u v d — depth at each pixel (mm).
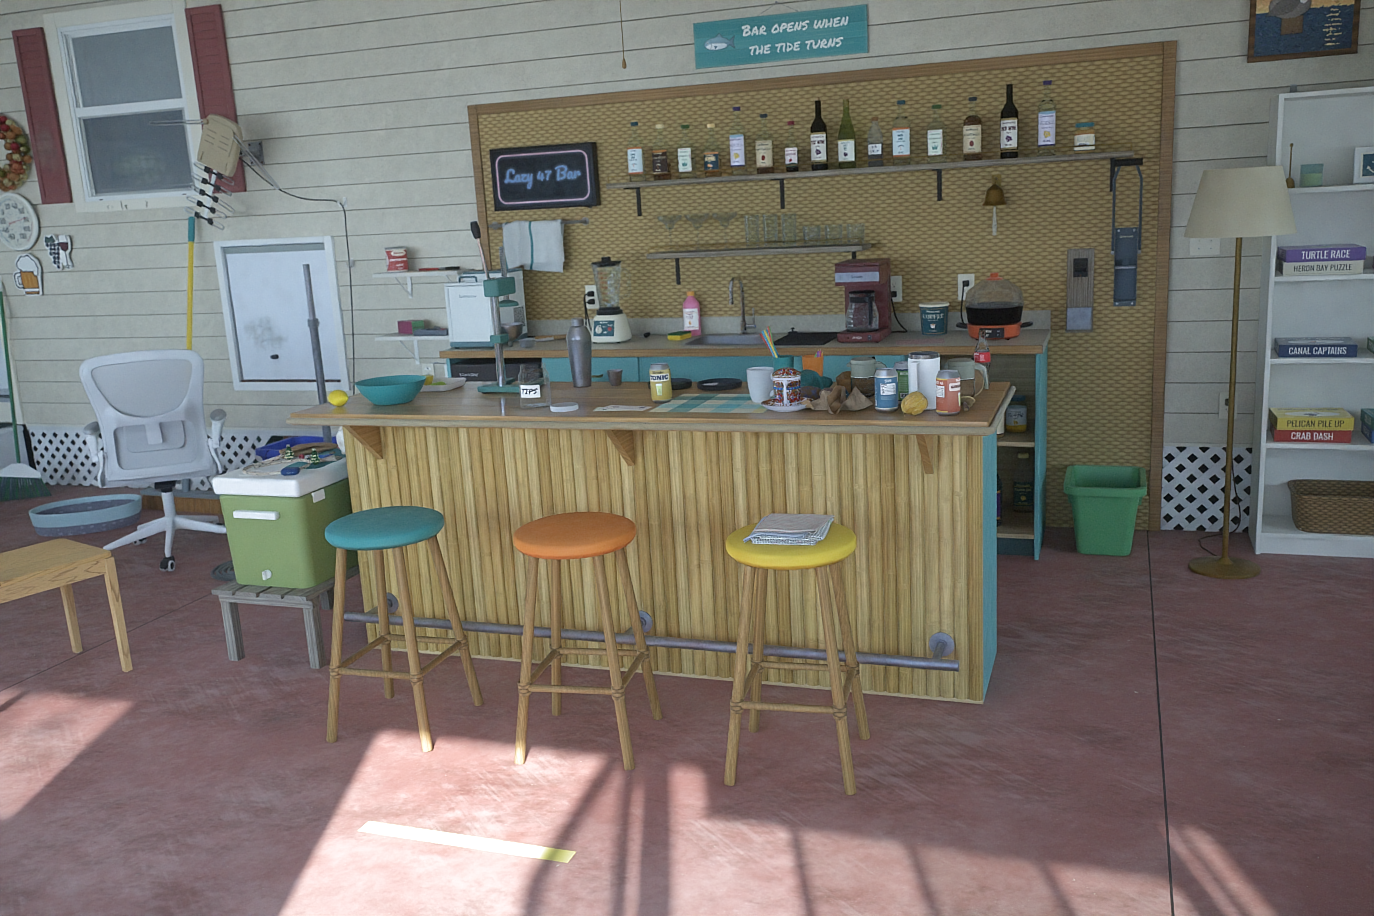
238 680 4115
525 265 5890
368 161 6165
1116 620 4203
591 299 5855
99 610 4953
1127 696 3595
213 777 3411
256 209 6458
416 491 4107
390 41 5961
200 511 6515
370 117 6099
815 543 3039
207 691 4035
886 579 3598
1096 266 5054
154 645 4504
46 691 4119
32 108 6800
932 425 3234
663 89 5507
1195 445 5095
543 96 5757
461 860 2902
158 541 5973
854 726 3496
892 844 2864
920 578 3561
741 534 3177
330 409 3991
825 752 3346
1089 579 4640
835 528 3183
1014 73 4994
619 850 2905
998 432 4909
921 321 5182
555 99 5698
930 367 3353
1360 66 4596
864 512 3576
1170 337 5040
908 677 3645
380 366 6419
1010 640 4076
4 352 7286
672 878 2774
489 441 3967
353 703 3865
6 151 6954
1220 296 4943
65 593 4408
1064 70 4927
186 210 6617
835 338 5251
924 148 5184
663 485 3779
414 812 3145
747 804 3087
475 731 3607
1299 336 4860
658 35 5495
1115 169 4945
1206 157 4840
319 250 6389
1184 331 5018
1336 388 4857
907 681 3648
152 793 3337
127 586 5259
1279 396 4935
